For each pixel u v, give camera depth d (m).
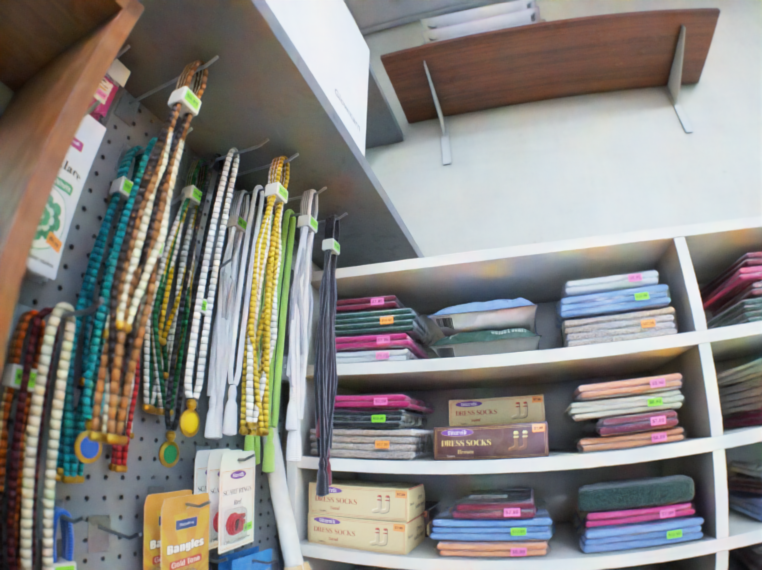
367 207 0.814
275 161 0.638
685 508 0.515
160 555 0.422
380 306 0.822
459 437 0.679
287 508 0.639
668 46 0.958
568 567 0.525
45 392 0.309
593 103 1.169
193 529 0.451
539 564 0.542
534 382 0.910
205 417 0.593
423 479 0.937
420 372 0.739
